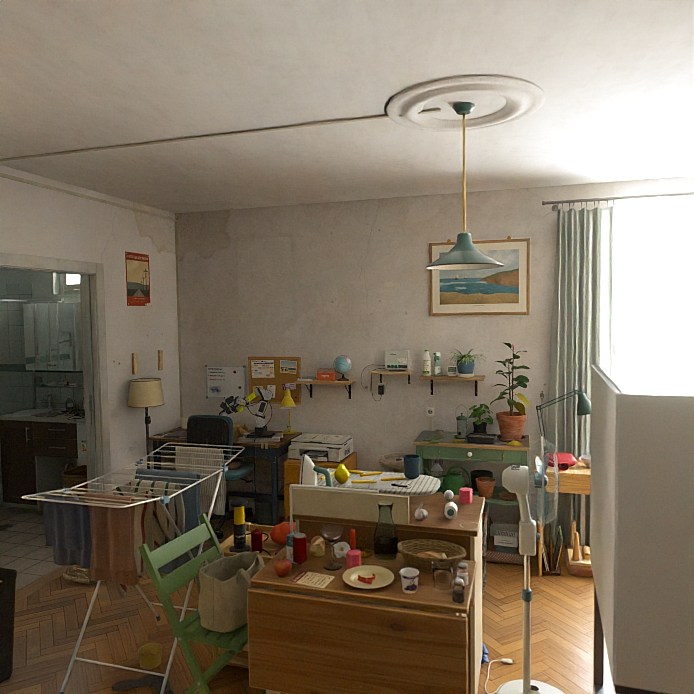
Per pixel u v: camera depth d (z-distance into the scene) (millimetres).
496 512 4519
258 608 2158
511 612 3374
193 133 2920
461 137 3051
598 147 3276
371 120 2762
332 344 4830
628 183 4127
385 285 4673
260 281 4985
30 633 3223
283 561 2204
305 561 2272
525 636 2554
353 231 4725
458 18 1813
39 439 5175
